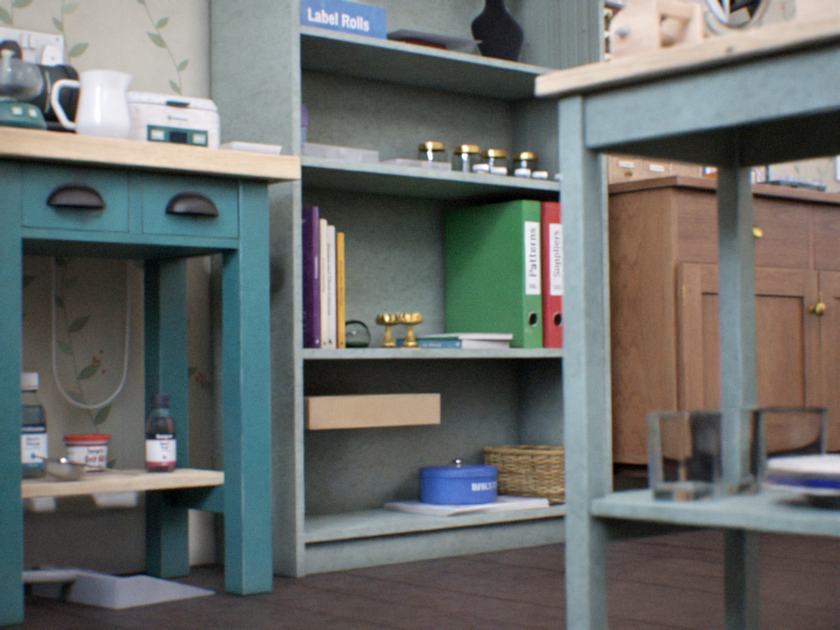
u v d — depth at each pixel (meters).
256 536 2.487
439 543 2.925
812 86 1.351
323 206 3.083
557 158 3.350
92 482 2.423
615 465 3.419
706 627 2.112
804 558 2.837
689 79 1.463
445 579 2.630
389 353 2.835
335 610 2.308
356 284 3.134
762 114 1.394
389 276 3.194
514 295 3.109
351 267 3.126
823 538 3.154
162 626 2.178
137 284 2.818
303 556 2.684
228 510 2.505
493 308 3.158
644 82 1.508
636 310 3.293
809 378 3.502
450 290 3.266
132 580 2.360
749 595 1.732
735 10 1.716
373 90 3.182
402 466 3.199
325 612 2.290
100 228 2.320
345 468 3.098
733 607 1.738
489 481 3.079
